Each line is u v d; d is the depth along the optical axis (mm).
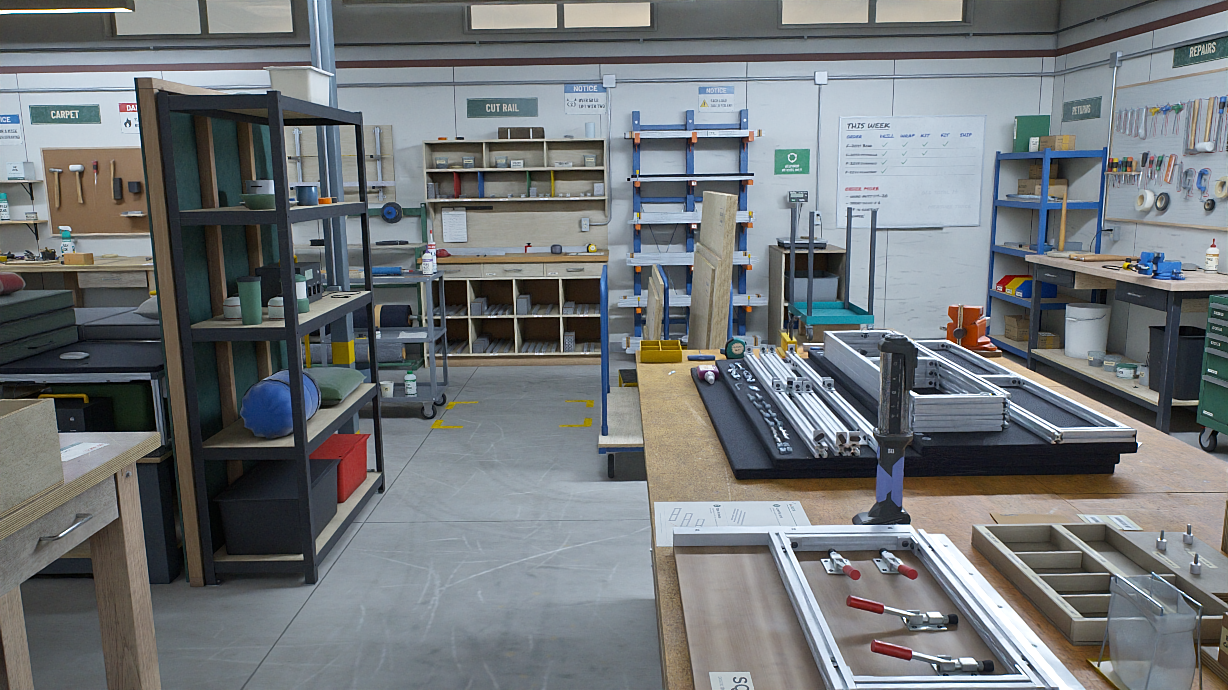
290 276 3276
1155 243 6186
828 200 7787
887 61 7579
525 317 7977
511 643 3030
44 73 7656
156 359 3531
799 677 1111
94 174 7778
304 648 3018
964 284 7906
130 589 2253
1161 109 6013
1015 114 7646
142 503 3456
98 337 3955
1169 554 1447
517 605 3299
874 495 1784
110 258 7685
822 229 7832
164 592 3445
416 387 6184
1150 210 6196
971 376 2136
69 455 2120
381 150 7727
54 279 7969
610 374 7119
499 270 7297
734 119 7674
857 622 1245
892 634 1211
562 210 7808
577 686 2769
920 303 7939
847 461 1867
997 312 7947
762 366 2641
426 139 7726
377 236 7877
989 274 7819
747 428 2180
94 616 3262
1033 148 7271
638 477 4679
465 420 5829
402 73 7631
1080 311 6417
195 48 7550
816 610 1226
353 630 3133
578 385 6760
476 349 7427
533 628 3129
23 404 1882
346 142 7718
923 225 7802
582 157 7726
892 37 7549
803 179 7758
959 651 1166
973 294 7920
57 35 7606
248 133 3968
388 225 7859
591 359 7472
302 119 4214
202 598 3391
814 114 7661
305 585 3487
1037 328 6813
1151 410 5829
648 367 3005
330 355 7343
